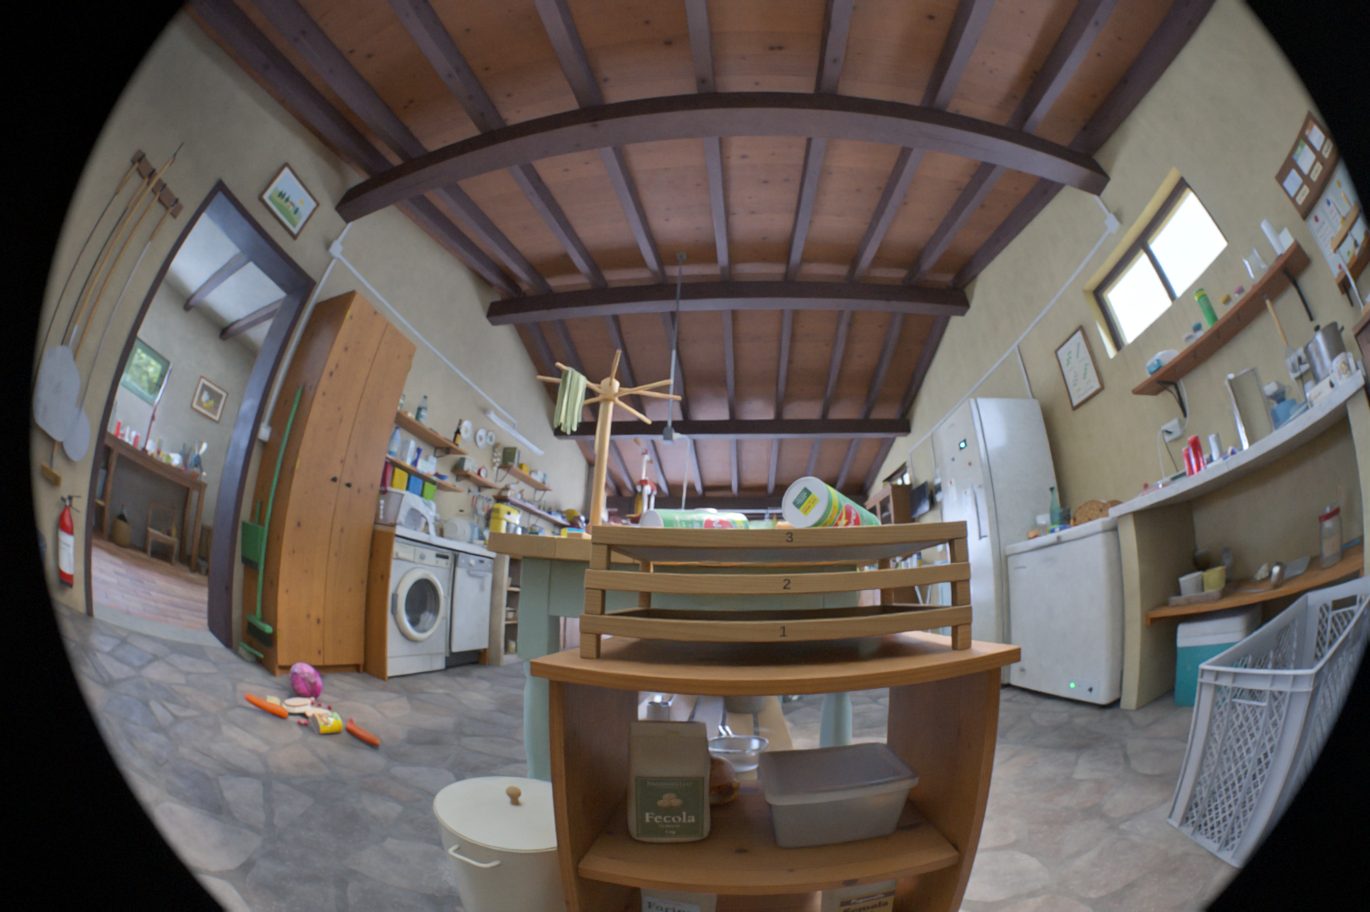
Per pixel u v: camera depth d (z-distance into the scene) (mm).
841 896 337
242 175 878
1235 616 529
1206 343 883
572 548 822
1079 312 1946
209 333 2089
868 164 2196
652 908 346
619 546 495
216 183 716
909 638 552
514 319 3762
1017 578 1855
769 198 2636
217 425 2312
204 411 2109
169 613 678
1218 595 637
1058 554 1530
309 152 1301
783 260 3492
